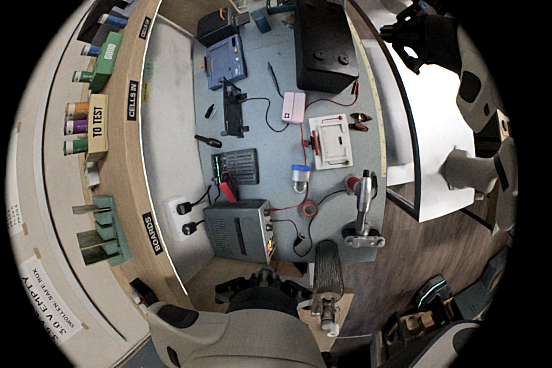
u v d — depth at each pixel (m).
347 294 0.383
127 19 0.082
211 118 0.532
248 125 0.493
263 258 0.473
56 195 0.118
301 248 0.531
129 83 0.100
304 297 0.162
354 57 0.236
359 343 1.432
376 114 0.349
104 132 0.123
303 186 0.480
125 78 0.096
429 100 0.275
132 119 0.114
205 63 0.423
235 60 0.413
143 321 0.263
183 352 0.050
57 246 0.098
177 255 0.464
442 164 0.308
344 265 1.272
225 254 0.526
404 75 0.294
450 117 0.240
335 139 0.400
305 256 0.533
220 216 0.490
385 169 0.377
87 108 0.093
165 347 0.055
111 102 0.114
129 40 0.087
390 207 1.021
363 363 1.160
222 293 0.166
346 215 0.451
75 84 0.113
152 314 0.065
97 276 0.187
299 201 0.495
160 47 0.338
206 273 0.505
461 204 0.276
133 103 0.111
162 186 0.435
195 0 0.241
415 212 0.415
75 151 0.089
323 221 0.482
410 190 0.922
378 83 0.663
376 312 1.236
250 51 0.421
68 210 0.149
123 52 0.094
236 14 0.374
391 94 0.649
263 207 0.469
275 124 0.463
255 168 0.491
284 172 0.490
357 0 0.226
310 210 0.489
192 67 0.523
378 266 1.148
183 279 0.467
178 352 0.051
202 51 0.474
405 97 0.334
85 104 0.088
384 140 0.359
